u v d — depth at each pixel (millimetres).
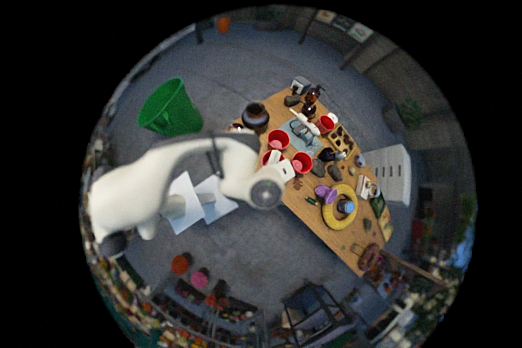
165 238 1168
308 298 1546
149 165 87
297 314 1657
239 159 223
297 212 638
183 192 591
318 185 605
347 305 2126
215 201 1269
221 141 179
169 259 1204
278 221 1460
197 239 1284
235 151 211
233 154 215
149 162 86
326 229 692
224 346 552
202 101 1005
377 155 1224
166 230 1161
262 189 220
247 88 1109
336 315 1892
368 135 1599
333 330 649
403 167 785
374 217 790
